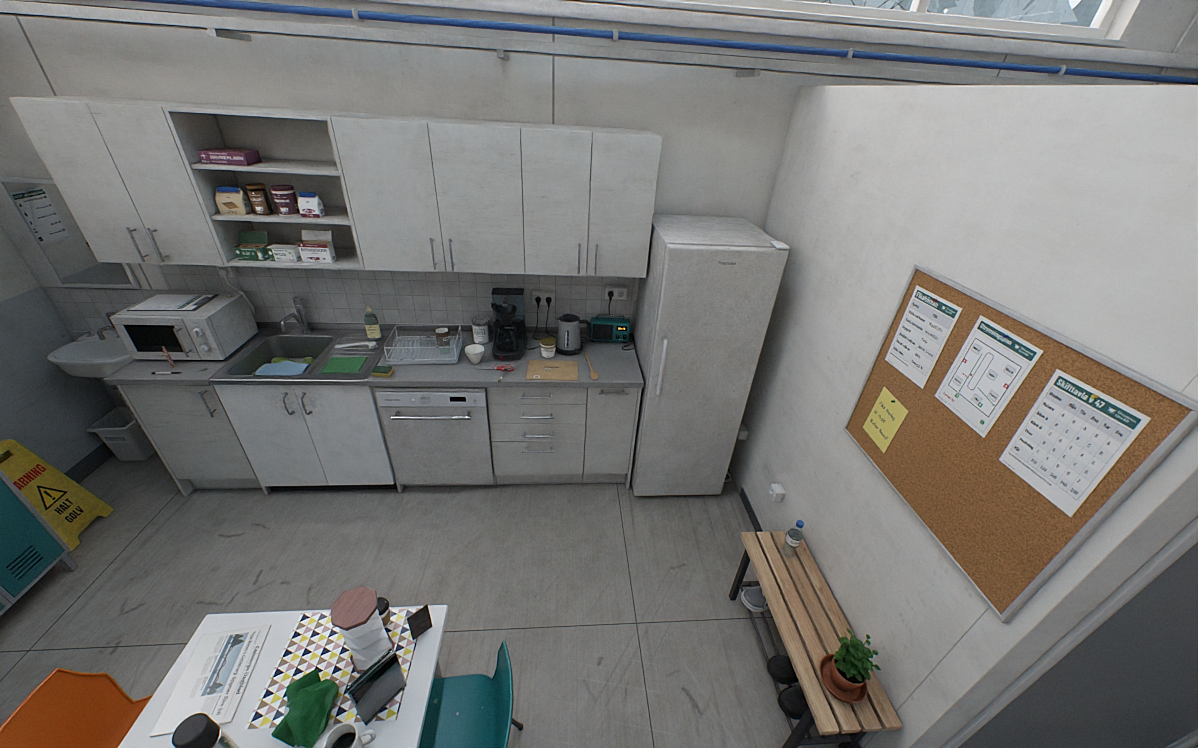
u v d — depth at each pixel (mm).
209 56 2160
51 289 2671
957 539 1417
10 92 2175
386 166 2171
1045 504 1163
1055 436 1139
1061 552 1121
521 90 2329
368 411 2584
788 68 2153
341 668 1426
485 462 2850
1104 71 2433
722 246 2180
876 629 1792
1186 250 916
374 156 2144
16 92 2177
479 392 2570
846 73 2182
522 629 2275
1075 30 2448
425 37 1987
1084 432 1077
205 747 1075
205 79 2206
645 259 2514
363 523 2756
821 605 2019
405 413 2605
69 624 2172
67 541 2478
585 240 2433
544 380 2559
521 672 2109
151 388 2427
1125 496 1002
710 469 2930
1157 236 960
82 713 1377
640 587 2505
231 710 1312
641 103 2401
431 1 2085
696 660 2198
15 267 2539
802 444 2344
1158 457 942
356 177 2186
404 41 1989
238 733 1273
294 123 2303
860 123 1912
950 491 1444
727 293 2276
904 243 1663
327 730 1291
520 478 3074
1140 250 988
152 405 2483
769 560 2178
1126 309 1012
